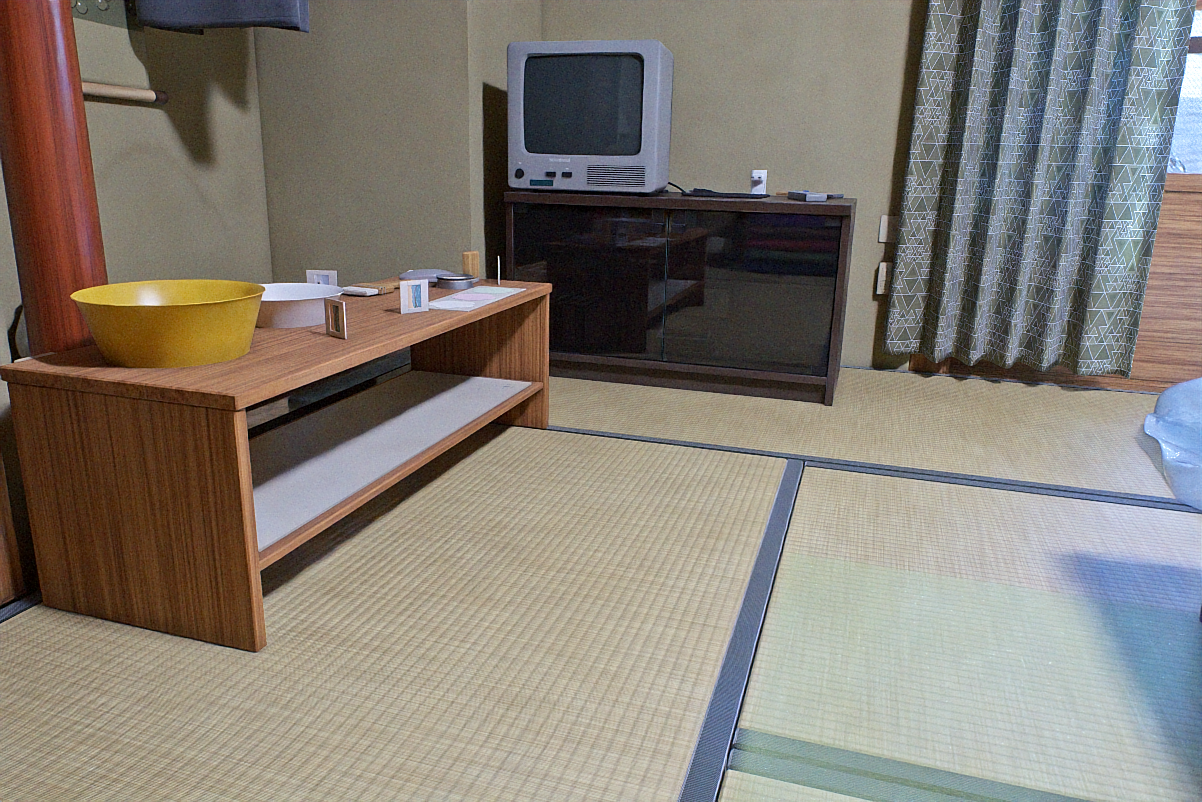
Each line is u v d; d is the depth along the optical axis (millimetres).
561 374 2277
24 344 1631
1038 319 2257
